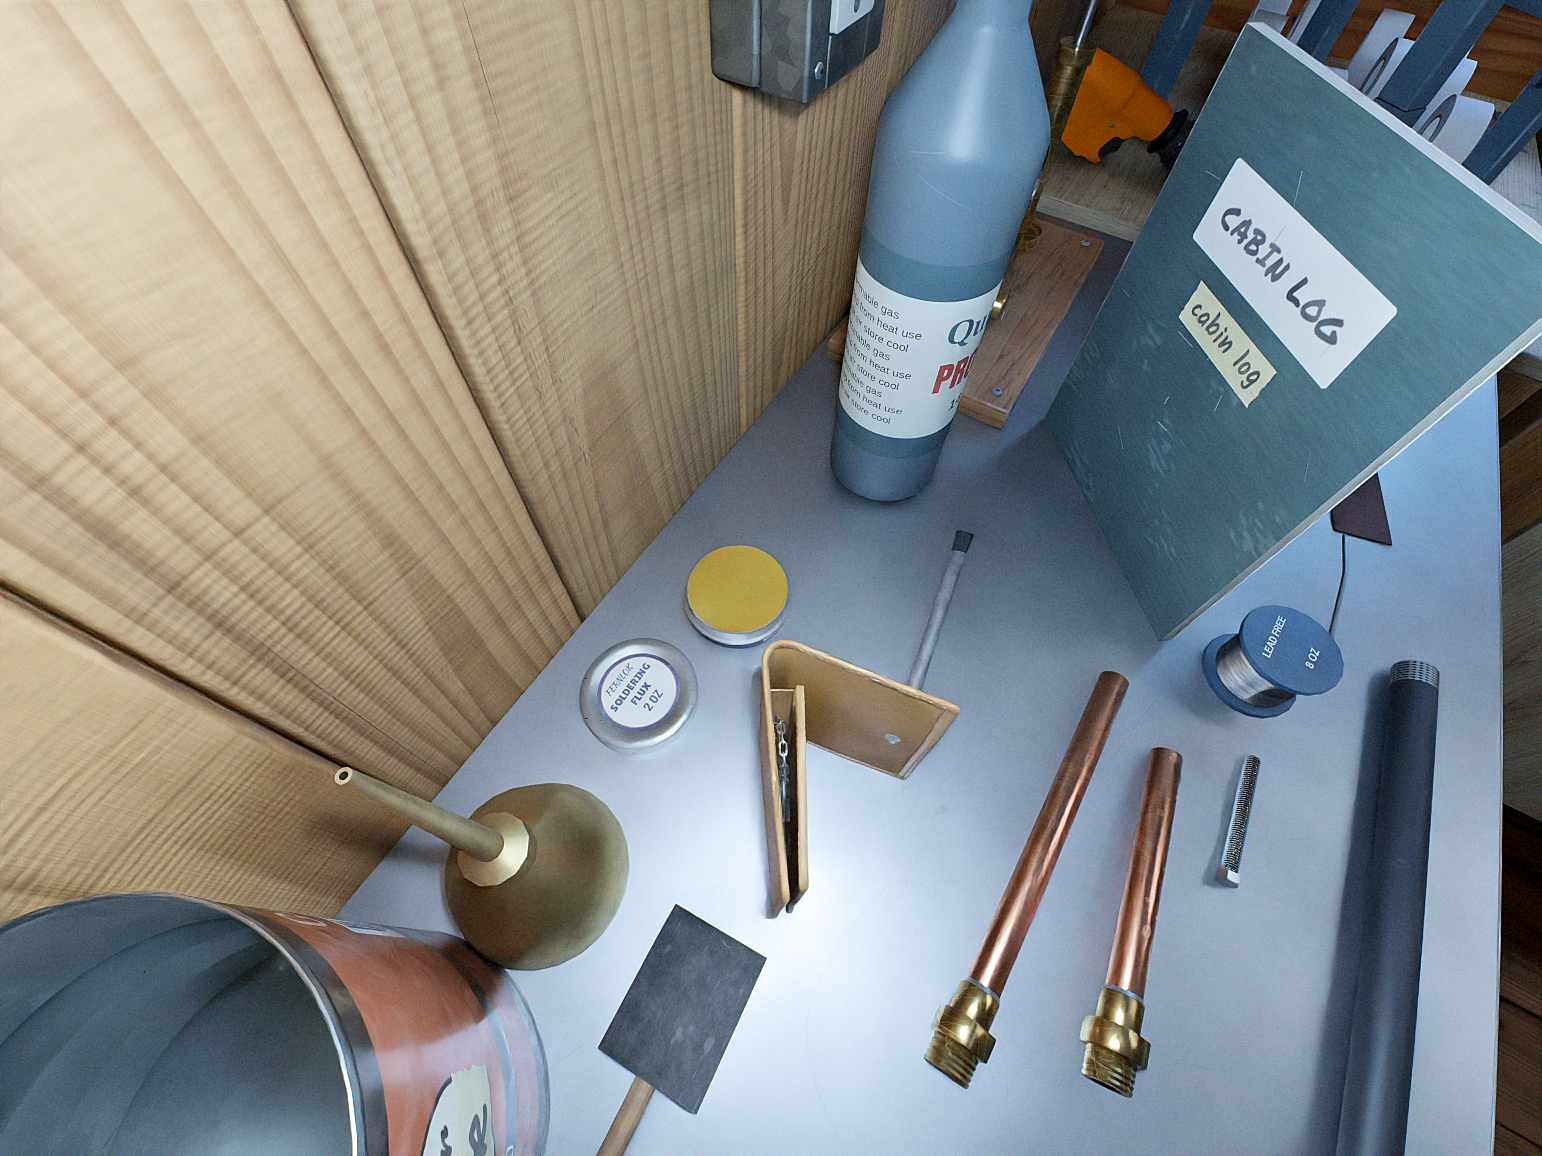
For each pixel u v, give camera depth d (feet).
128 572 0.552
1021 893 1.004
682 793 1.135
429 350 0.717
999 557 1.403
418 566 0.853
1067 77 1.544
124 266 0.458
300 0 0.483
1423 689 1.182
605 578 1.324
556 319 0.868
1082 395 1.452
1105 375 1.363
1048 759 1.174
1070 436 1.518
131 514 0.535
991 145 0.833
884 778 1.153
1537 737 2.742
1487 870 1.078
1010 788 1.146
